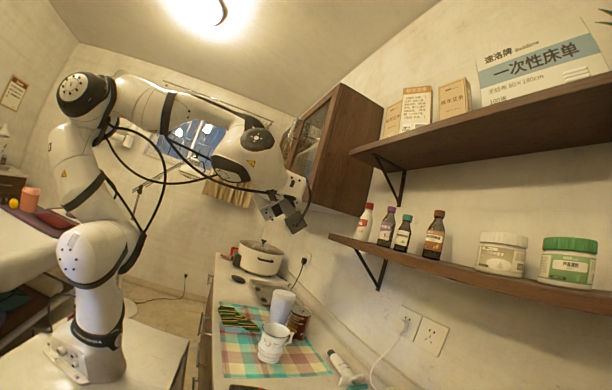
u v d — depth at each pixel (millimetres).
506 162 391
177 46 1563
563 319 173
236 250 1346
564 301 120
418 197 639
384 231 576
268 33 1303
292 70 1688
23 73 830
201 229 2082
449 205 523
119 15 1116
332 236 672
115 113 356
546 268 185
